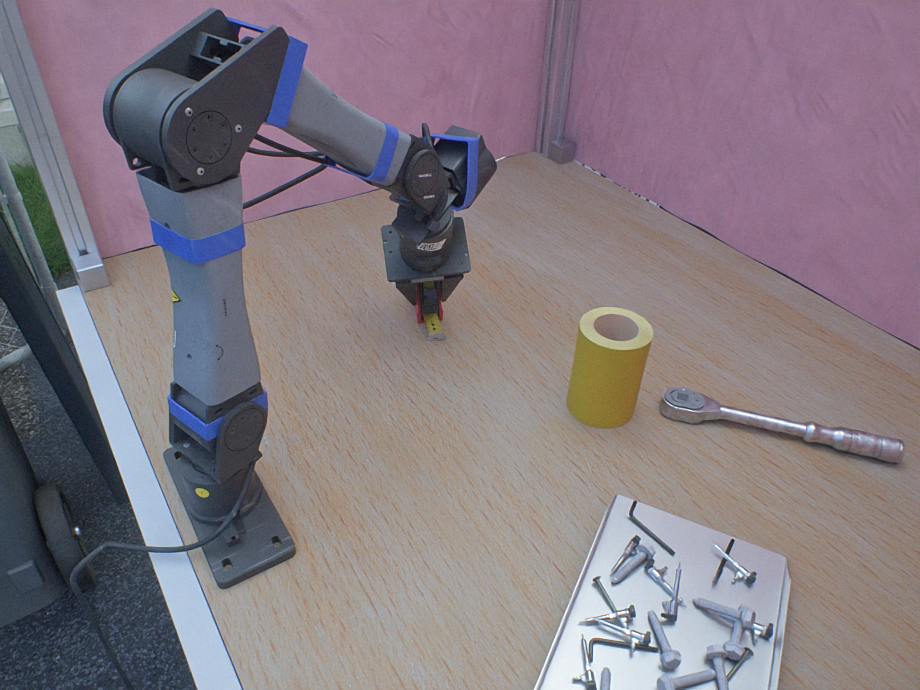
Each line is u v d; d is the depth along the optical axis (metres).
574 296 1.012
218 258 0.532
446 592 0.632
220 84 0.468
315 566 0.649
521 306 0.989
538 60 1.310
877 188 0.913
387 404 0.823
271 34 0.483
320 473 0.738
